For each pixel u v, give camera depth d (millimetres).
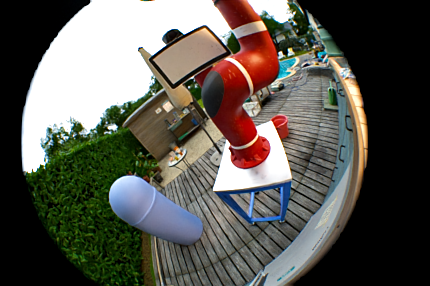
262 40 145
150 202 696
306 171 641
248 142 360
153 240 1088
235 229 756
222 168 489
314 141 727
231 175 418
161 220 685
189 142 3659
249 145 366
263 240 489
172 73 297
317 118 820
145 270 572
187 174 2164
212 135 2934
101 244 511
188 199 1546
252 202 737
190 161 2550
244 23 125
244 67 192
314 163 602
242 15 105
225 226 850
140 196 657
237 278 273
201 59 278
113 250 576
